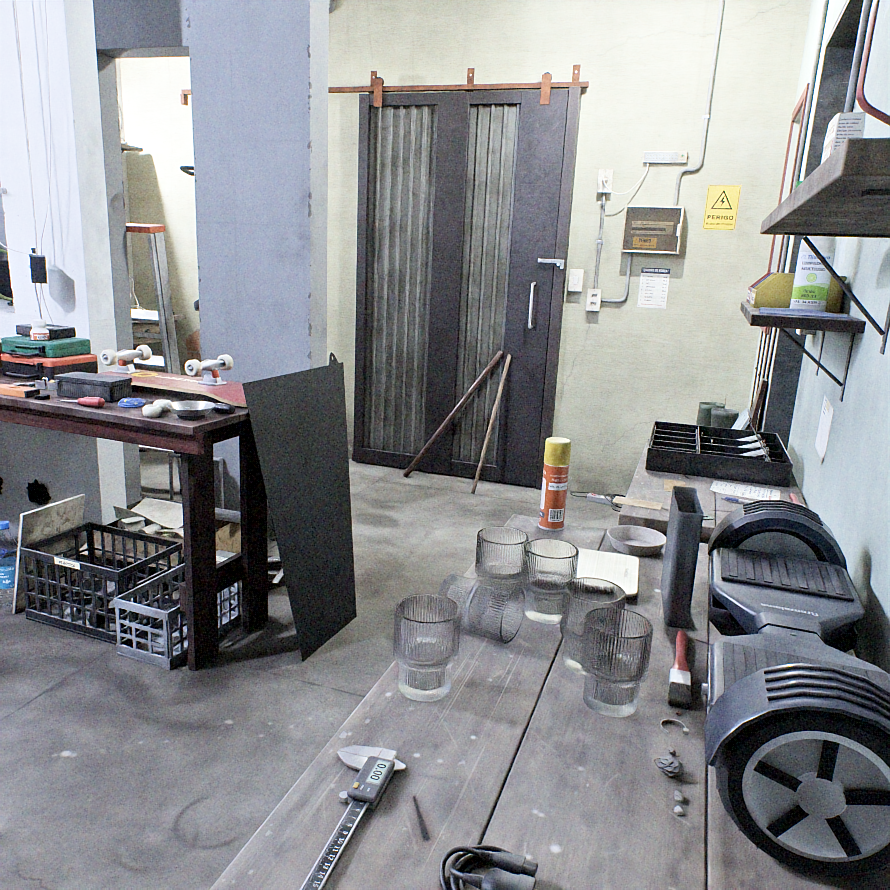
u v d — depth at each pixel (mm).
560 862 679
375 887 643
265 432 2431
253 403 2391
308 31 2987
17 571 2665
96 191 2907
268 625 2725
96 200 2912
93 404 2300
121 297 3667
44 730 2097
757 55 3718
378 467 4788
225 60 3127
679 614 1120
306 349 3299
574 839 706
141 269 5147
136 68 4825
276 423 2489
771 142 3779
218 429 2393
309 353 3299
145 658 2442
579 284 4190
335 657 2533
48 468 3182
